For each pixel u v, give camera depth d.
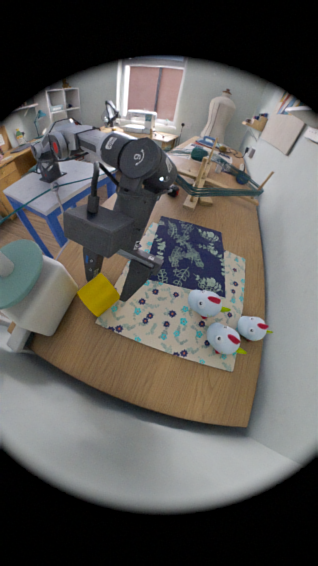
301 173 0.318
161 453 0.124
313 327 0.206
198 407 0.228
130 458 0.100
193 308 0.284
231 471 0.099
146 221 0.211
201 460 0.121
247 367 0.273
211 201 0.495
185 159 0.730
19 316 0.161
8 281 0.146
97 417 0.164
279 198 0.441
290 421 0.157
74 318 0.269
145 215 0.201
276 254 0.400
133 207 0.185
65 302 0.253
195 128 1.546
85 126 0.201
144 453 0.116
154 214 0.436
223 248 0.408
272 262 0.411
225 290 0.346
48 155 0.349
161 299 0.312
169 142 1.617
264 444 0.171
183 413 0.220
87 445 0.097
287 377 0.216
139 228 0.212
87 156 2.298
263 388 0.259
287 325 0.275
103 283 0.243
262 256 0.433
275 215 0.452
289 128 0.363
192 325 0.297
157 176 0.172
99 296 0.237
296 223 0.329
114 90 1.209
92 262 0.250
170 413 0.218
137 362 0.253
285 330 0.275
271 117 0.561
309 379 0.169
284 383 0.215
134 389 0.230
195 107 1.285
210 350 0.278
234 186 0.652
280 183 0.445
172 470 0.095
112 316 0.281
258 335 0.263
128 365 0.248
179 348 0.272
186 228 0.424
